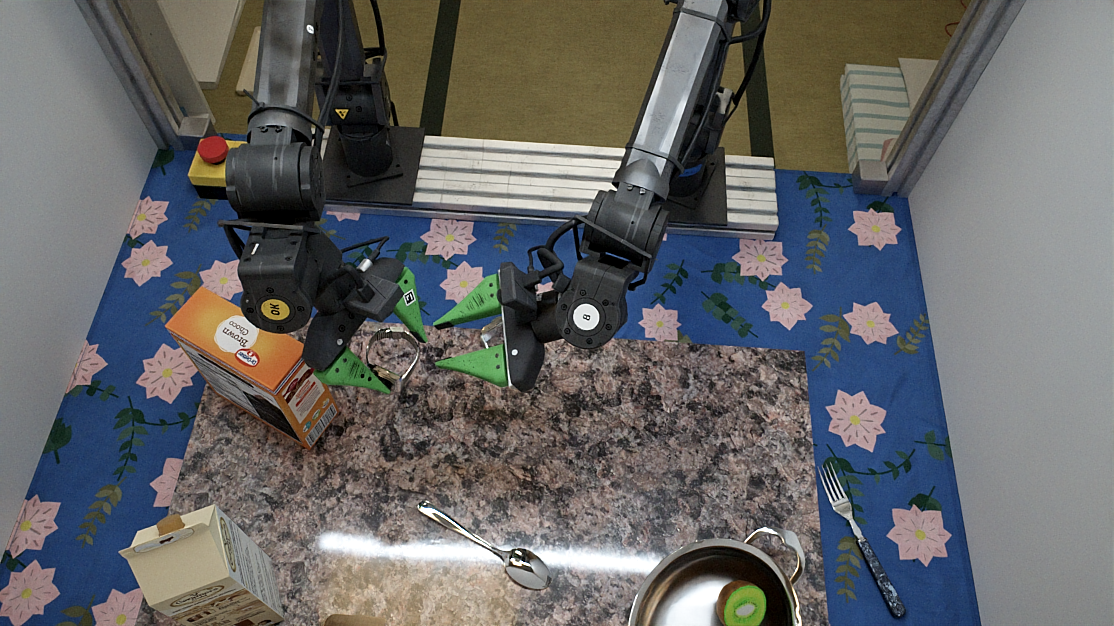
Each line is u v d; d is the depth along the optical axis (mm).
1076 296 855
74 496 1052
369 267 876
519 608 996
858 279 1233
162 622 979
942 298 1163
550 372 1147
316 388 1023
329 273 816
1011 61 1018
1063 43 909
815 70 2447
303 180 742
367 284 790
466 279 1219
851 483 1082
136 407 1112
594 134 2312
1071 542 836
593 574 1017
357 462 1079
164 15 1990
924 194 1246
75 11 1088
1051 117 923
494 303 899
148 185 1289
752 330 1188
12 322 1004
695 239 1262
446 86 2387
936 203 1203
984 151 1070
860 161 1296
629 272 813
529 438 1100
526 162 1276
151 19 1997
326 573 1011
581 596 1004
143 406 1112
